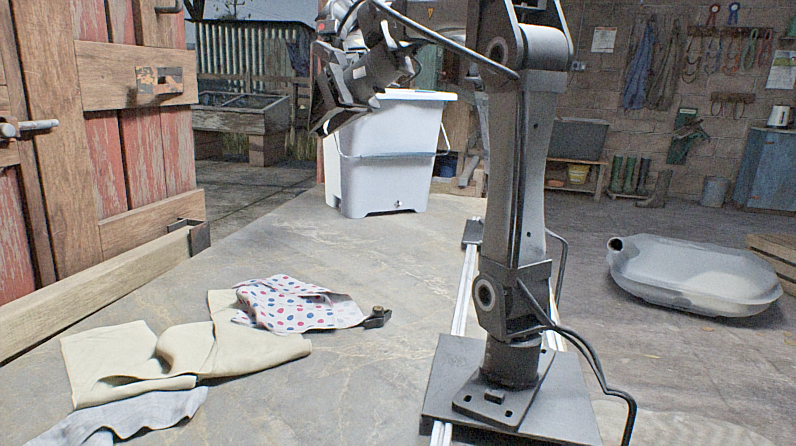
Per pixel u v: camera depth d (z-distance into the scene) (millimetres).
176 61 1206
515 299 557
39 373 631
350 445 534
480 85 1101
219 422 559
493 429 534
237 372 631
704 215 4669
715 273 2367
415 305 866
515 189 513
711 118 5030
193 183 1371
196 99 1299
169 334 672
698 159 5165
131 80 1075
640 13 4933
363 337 753
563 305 2643
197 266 990
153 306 818
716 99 4951
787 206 4726
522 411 544
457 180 2455
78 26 959
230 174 5476
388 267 1031
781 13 4638
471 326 802
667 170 4833
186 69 1246
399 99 1281
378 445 536
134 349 689
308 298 857
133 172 1147
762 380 2042
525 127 500
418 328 788
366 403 603
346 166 1321
